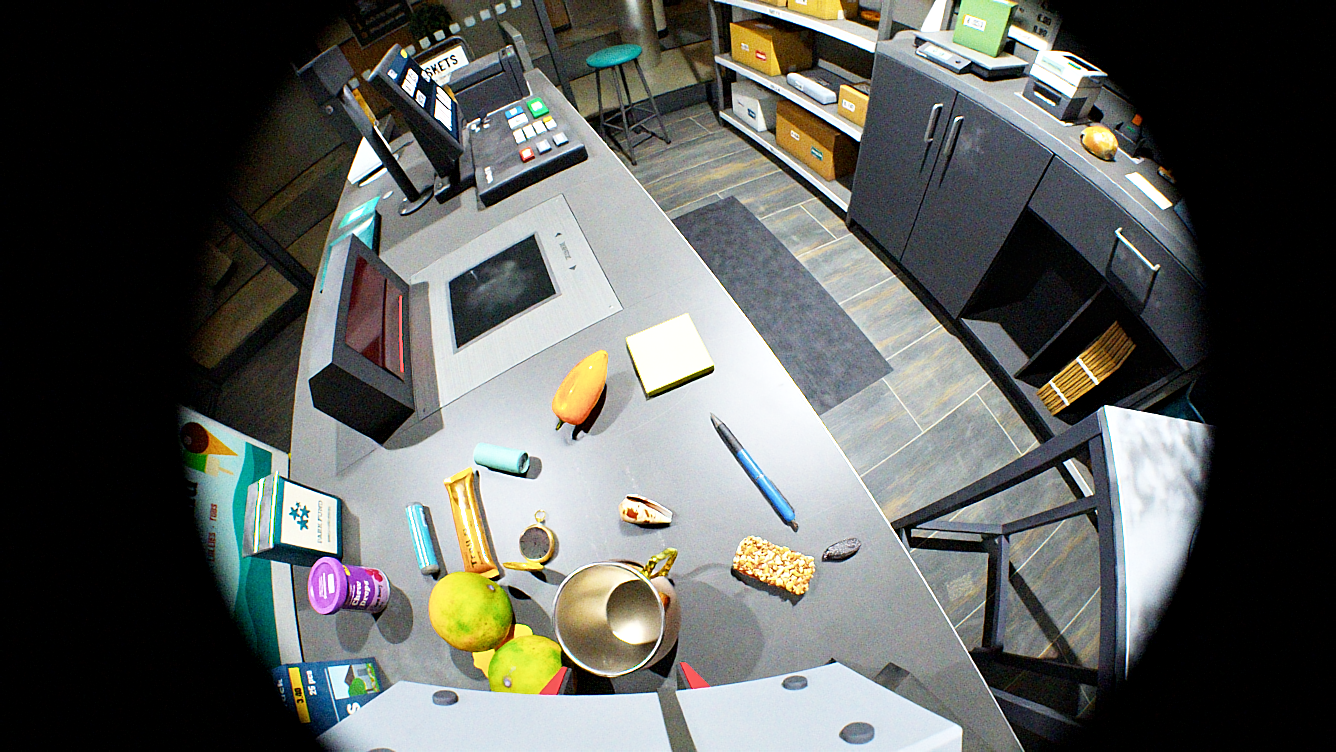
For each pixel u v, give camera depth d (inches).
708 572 13.48
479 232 24.02
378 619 13.20
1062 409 44.30
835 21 44.58
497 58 30.77
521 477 15.84
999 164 33.76
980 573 40.99
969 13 29.25
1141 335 32.88
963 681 10.29
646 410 16.64
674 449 15.74
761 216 72.70
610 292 19.81
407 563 14.39
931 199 46.31
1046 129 26.71
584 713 2.71
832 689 2.95
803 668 11.52
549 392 17.55
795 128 68.21
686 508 14.64
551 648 11.25
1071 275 42.70
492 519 15.09
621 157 88.35
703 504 14.64
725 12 77.63
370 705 2.13
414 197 27.41
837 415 53.41
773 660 11.79
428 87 22.36
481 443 15.83
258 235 60.78
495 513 15.20
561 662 11.01
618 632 12.65
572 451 16.15
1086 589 36.51
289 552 11.77
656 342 17.62
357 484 16.42
